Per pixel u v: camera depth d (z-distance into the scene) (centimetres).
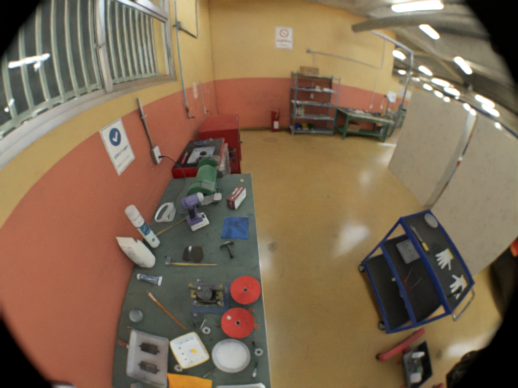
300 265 153.0
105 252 55.3
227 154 188.9
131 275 68.8
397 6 97.4
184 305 60.6
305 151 343.3
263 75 351.9
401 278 81.6
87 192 48.9
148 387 24.6
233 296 64.3
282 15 245.3
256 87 371.9
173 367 36.1
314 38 282.7
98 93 52.5
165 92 122.6
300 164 301.5
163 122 125.1
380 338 78.1
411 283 75.4
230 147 218.7
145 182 100.0
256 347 46.8
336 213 204.6
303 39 286.9
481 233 68.9
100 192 57.5
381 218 189.9
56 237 29.4
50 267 23.2
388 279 109.6
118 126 68.8
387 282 107.6
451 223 130.0
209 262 79.6
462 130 97.6
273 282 140.9
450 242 61.8
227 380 34.5
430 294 61.7
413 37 190.5
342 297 120.4
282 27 267.3
